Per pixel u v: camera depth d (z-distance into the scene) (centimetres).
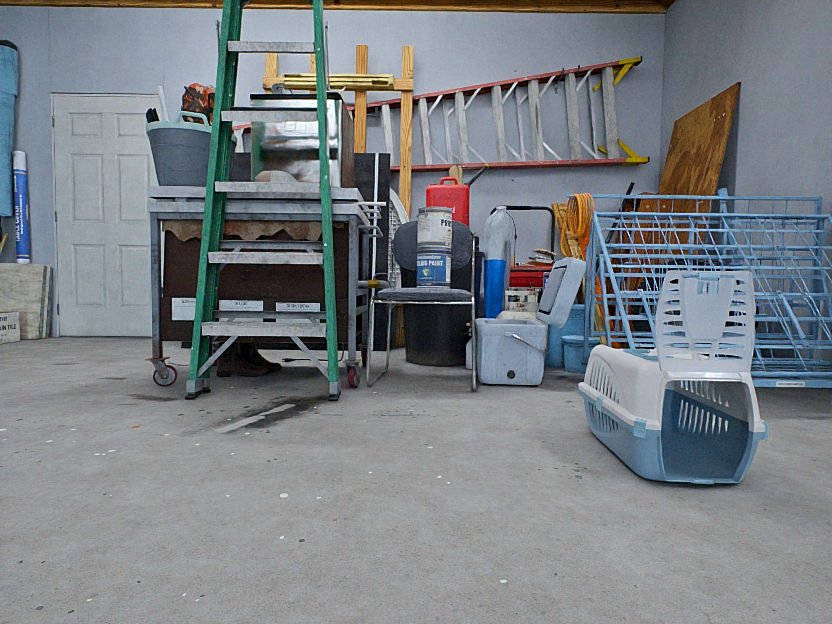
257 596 72.1
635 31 388.2
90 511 98.1
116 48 388.4
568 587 75.1
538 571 79.2
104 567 79.0
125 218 395.7
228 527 92.3
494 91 376.9
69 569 78.3
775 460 131.8
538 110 378.1
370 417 169.7
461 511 100.0
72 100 390.5
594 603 71.4
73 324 400.0
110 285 398.3
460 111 377.6
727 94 305.1
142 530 90.9
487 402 193.5
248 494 106.8
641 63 389.5
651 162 393.6
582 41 388.6
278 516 96.9
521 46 388.7
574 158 381.1
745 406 119.0
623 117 391.7
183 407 180.4
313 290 215.3
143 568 78.8
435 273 221.9
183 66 389.2
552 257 367.1
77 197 394.8
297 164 227.6
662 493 109.8
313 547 85.7
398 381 233.4
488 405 188.6
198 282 194.9
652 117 391.8
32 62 388.9
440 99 388.5
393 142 389.9
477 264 280.2
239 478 115.5
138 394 200.3
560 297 217.3
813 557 84.3
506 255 288.6
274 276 215.5
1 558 81.2
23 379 228.0
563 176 394.1
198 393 196.1
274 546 85.9
